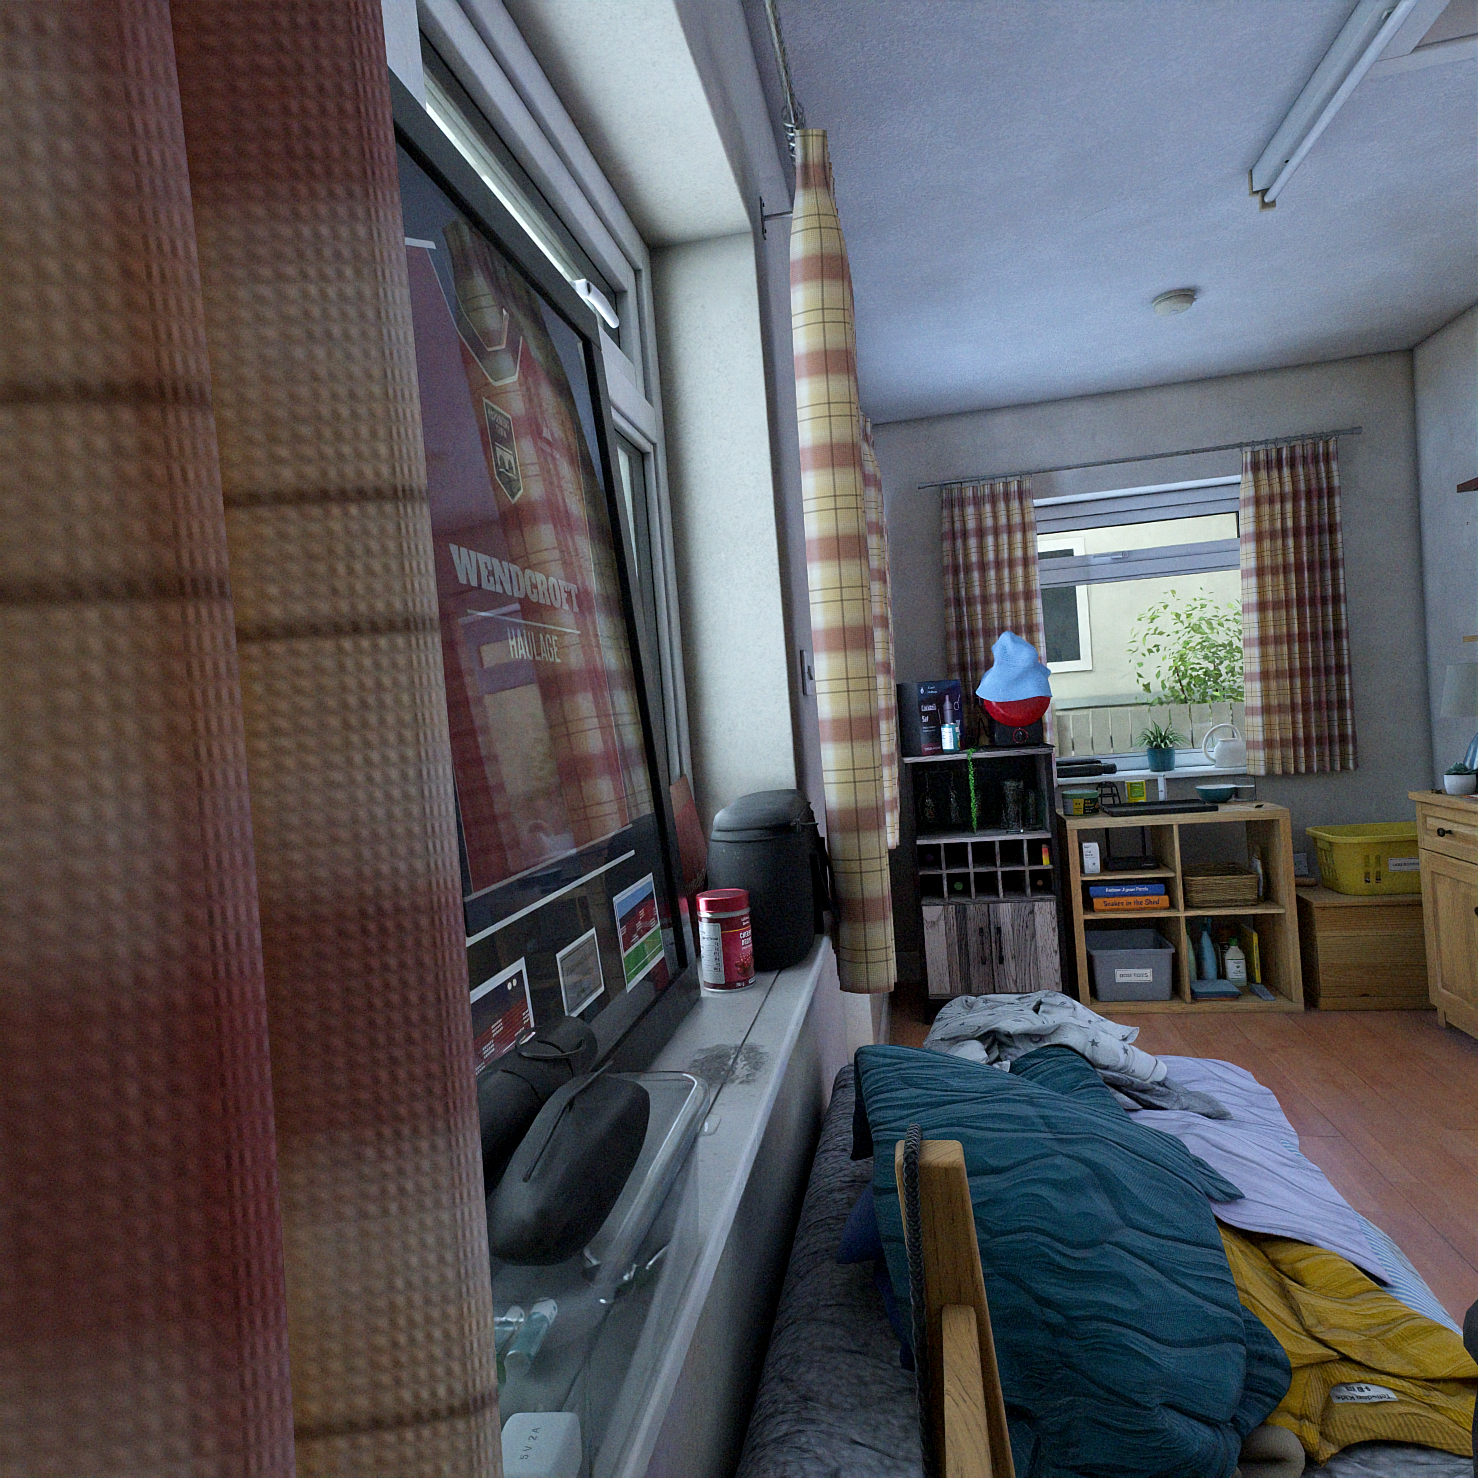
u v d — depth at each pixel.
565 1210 0.447
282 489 0.147
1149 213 2.611
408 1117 0.151
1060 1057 1.289
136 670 0.102
